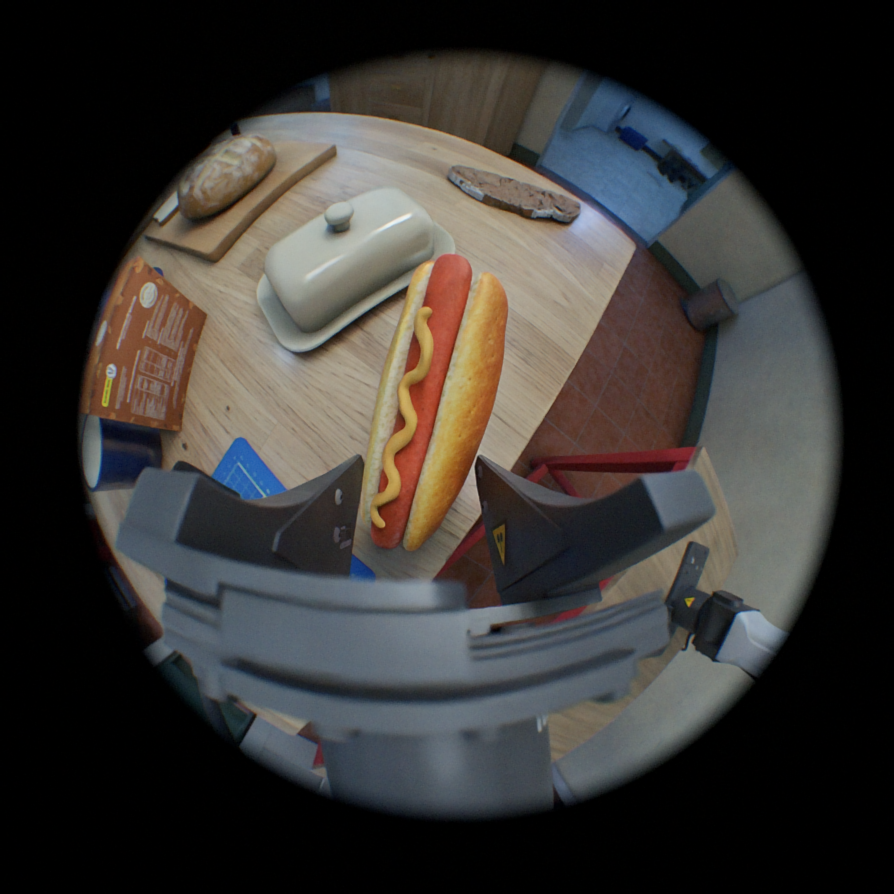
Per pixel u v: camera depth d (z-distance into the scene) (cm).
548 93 63.5
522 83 55.8
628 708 49.9
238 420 19.7
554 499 7.9
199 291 19.5
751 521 56.8
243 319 20.4
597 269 27.1
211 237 18.0
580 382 110.1
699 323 123.5
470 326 10.5
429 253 22.1
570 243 26.9
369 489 13.9
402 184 24.5
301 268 15.8
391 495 12.5
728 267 92.3
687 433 116.2
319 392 21.2
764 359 75.1
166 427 16.0
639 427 113.5
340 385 21.6
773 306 70.7
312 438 20.8
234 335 20.2
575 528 5.8
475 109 73.7
